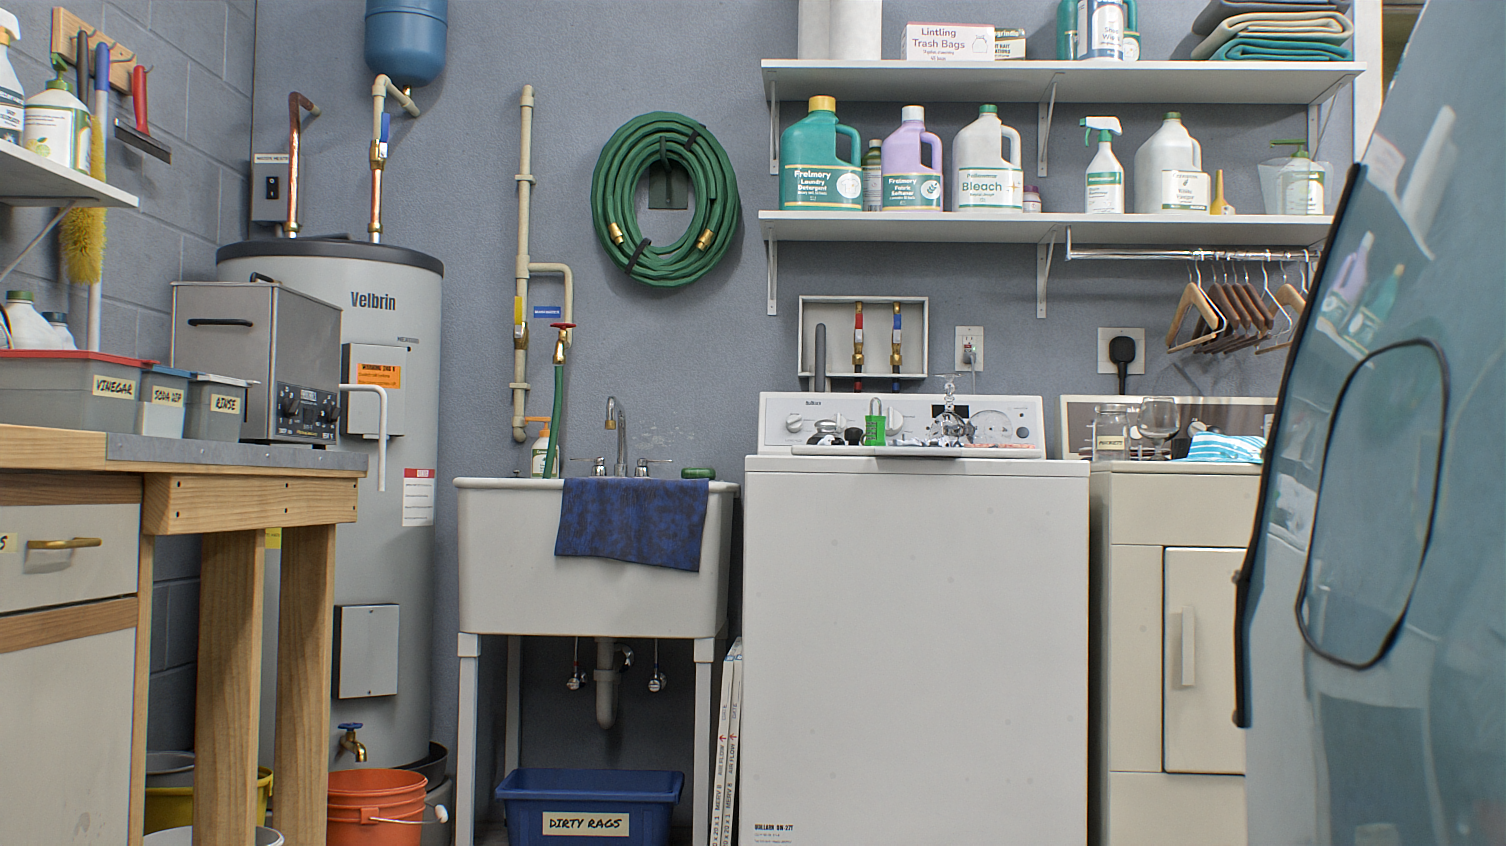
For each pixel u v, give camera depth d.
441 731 3.703
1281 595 0.714
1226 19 3.444
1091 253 3.442
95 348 2.883
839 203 3.476
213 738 2.297
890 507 2.916
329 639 2.661
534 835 3.164
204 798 2.293
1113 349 3.644
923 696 2.895
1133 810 2.837
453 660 3.711
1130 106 3.709
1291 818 0.676
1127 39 3.567
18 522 1.620
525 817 3.158
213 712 2.299
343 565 3.191
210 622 2.307
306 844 2.625
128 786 1.889
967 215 3.411
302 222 3.773
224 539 2.312
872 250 3.718
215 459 2.023
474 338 3.750
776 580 2.919
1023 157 3.714
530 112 3.731
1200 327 3.560
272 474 2.241
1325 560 0.645
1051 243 3.529
